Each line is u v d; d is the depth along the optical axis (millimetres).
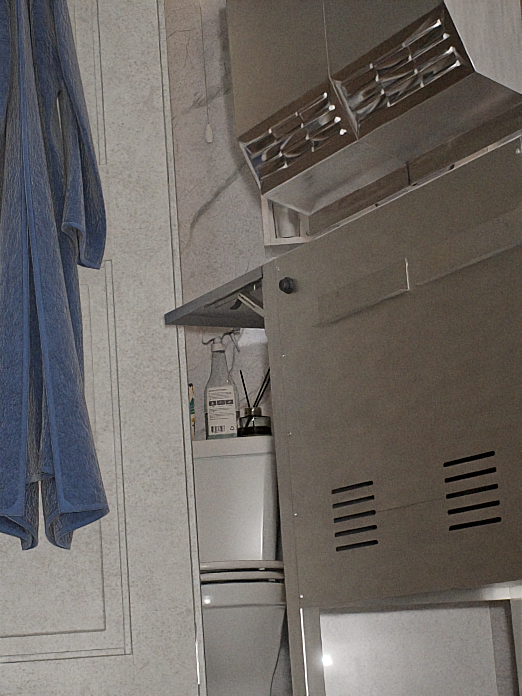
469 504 1816
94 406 2777
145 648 2707
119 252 2836
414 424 1914
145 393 2794
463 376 1834
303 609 2127
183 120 4042
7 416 2574
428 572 1880
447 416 1858
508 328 1767
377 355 1988
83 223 2690
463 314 1838
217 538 3671
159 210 2865
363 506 2003
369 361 2003
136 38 2922
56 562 2710
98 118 2881
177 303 2936
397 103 1845
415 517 1906
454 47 1739
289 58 2006
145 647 2707
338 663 3484
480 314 1811
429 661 3478
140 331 2814
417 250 1922
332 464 2069
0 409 2580
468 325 1830
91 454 2573
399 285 1950
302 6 1983
